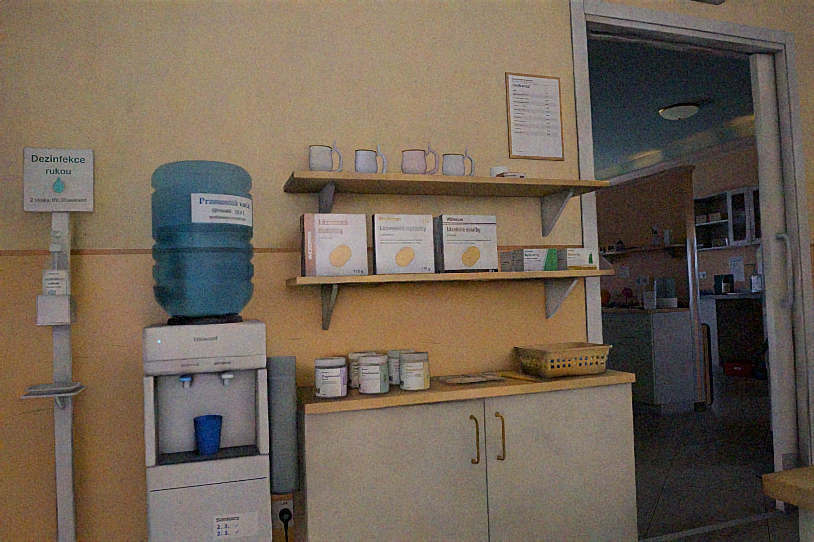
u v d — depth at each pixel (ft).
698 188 25.436
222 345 5.035
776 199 8.781
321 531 5.295
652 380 15.445
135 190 5.880
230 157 6.185
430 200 6.861
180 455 5.073
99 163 5.789
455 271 6.189
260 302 6.206
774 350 8.654
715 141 24.505
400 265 6.007
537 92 7.337
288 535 6.168
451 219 6.208
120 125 5.866
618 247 18.109
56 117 5.688
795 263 8.662
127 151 5.875
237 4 6.287
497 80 7.216
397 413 5.573
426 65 6.933
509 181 6.291
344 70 6.620
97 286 5.728
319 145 5.962
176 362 4.913
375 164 6.282
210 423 5.034
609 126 23.177
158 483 4.820
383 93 6.749
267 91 6.340
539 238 7.283
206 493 4.931
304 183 5.888
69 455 5.115
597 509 6.197
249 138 6.256
